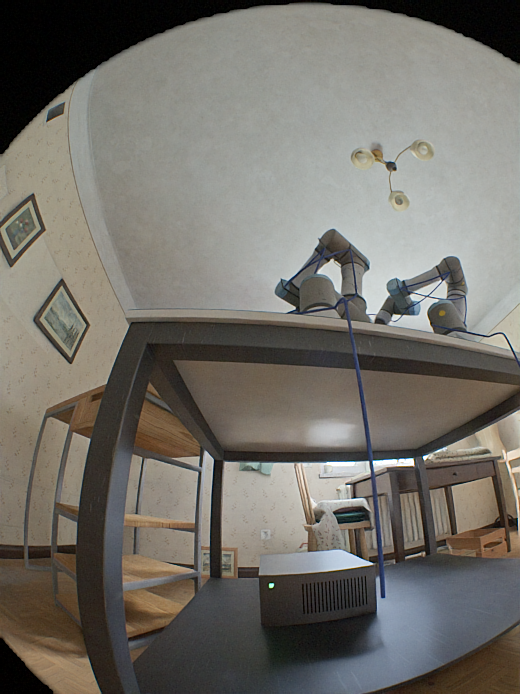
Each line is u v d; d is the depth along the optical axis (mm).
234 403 648
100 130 666
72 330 1322
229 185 1386
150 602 739
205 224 1649
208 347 355
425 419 845
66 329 1250
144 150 972
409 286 742
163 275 2034
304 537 1800
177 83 582
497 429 2303
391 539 1804
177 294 2277
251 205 1559
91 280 1451
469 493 2279
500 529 1301
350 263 657
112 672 114
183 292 2266
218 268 2068
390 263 2102
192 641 326
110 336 1909
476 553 1243
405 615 443
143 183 1203
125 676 125
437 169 1245
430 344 439
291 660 298
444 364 425
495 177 1173
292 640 377
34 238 694
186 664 240
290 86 765
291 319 386
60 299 1121
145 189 1253
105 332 1813
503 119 688
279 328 385
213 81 647
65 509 597
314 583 516
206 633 373
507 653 307
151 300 2287
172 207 1453
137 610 626
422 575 733
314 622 467
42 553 829
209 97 754
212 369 494
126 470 276
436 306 622
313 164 1296
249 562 1622
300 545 1664
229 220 1652
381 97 812
